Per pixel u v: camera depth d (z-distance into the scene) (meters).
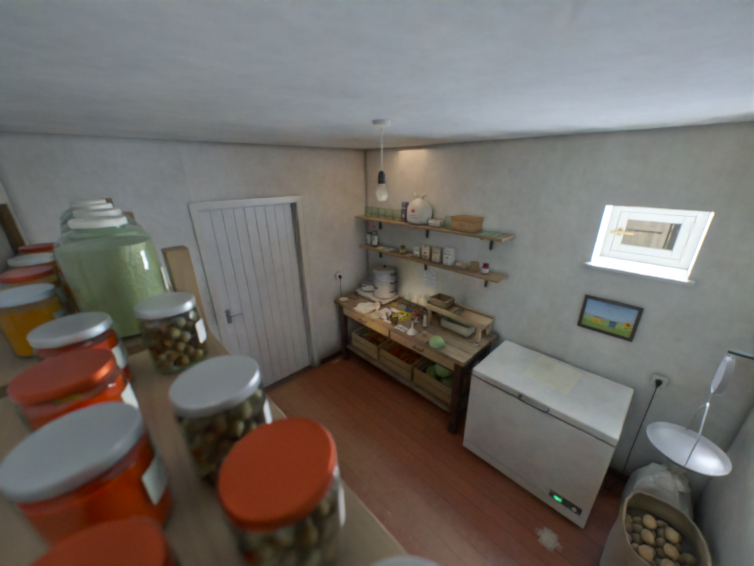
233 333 2.971
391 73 0.697
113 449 0.232
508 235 2.443
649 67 0.668
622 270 1.984
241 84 0.779
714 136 1.579
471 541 1.991
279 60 0.609
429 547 1.961
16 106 1.024
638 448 2.236
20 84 0.765
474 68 0.666
